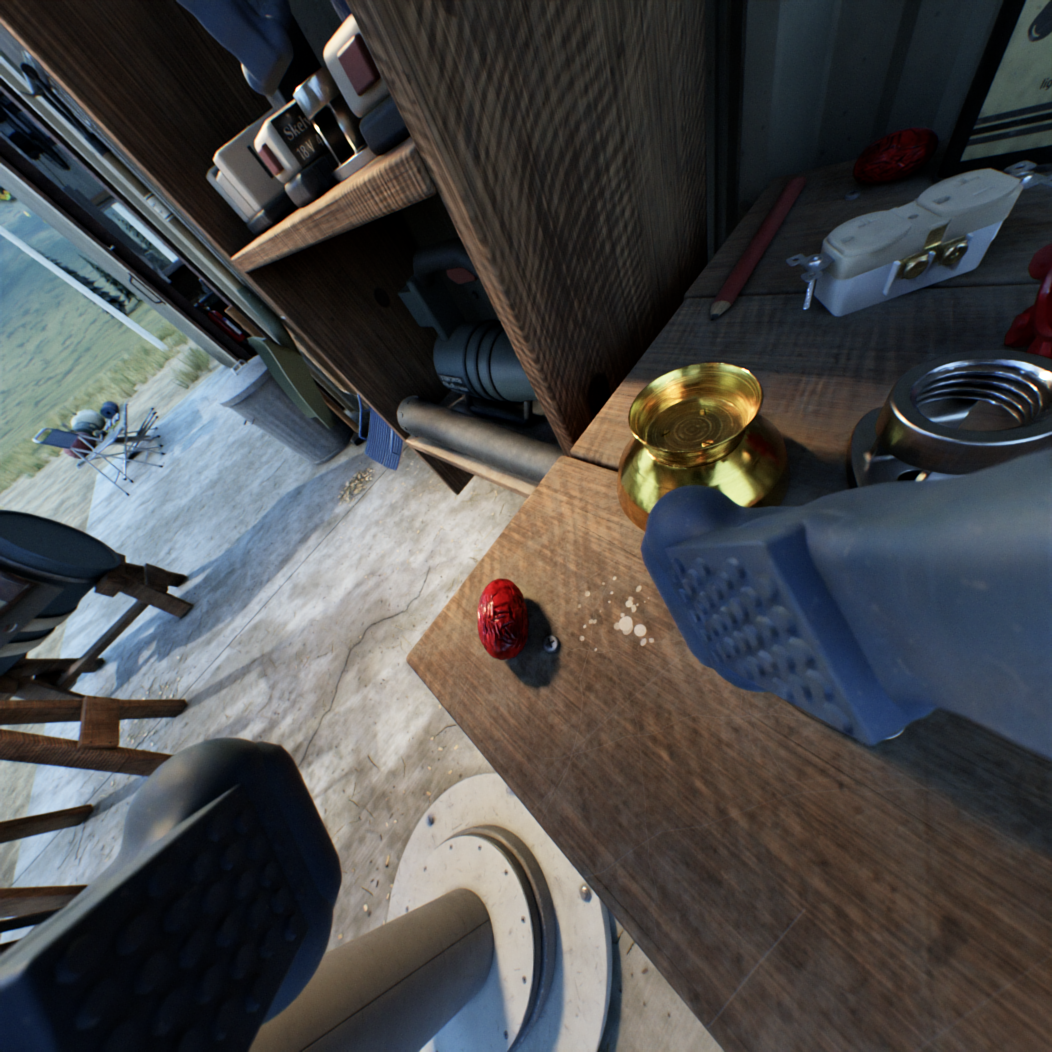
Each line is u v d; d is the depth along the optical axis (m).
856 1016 0.089
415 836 0.903
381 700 1.214
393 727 1.142
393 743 1.113
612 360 0.338
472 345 0.584
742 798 0.118
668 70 0.260
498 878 0.712
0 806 1.836
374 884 0.928
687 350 0.240
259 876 0.051
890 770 0.108
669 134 0.284
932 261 0.177
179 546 2.652
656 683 0.145
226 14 0.207
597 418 0.242
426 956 0.539
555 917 0.718
